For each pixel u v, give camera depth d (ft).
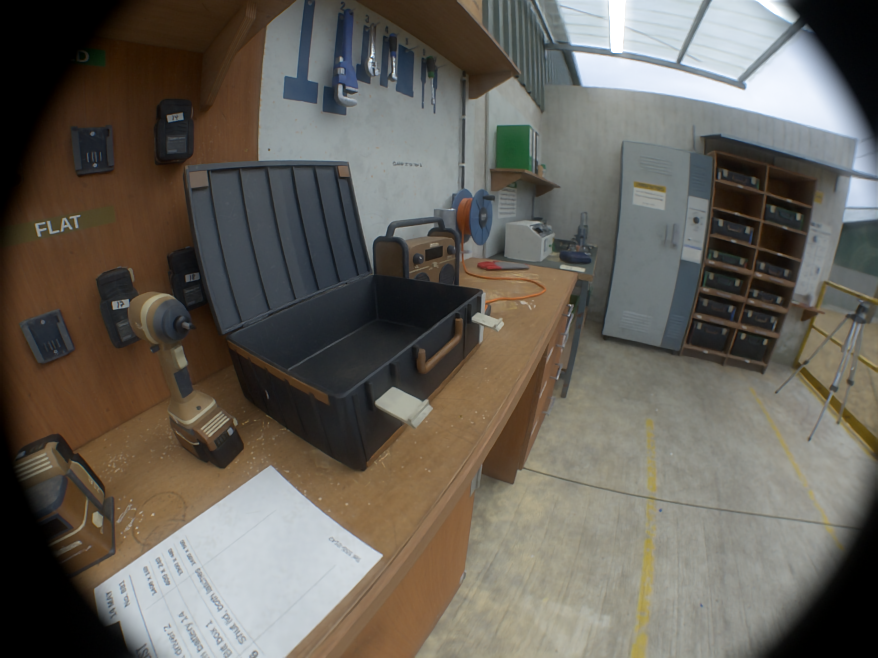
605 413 5.787
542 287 3.792
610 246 9.306
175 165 1.200
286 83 1.672
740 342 6.718
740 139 4.503
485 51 3.080
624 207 7.313
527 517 3.686
